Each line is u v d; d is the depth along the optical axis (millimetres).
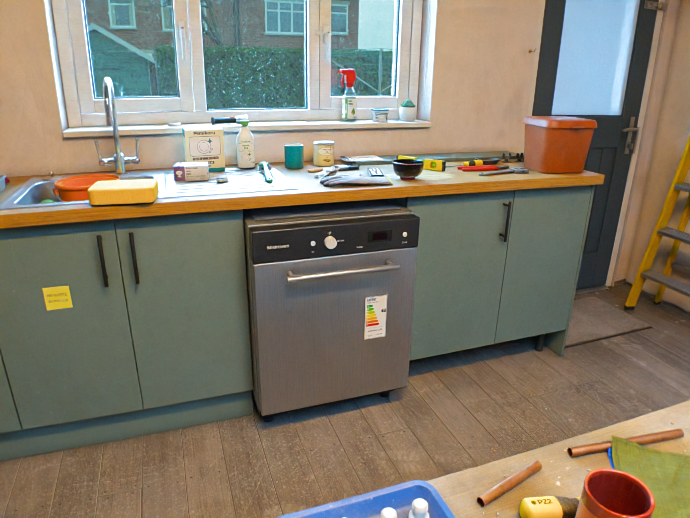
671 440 815
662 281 2689
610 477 620
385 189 1753
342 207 1816
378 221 1697
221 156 1970
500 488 703
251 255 1613
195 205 1548
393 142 2375
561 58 2575
